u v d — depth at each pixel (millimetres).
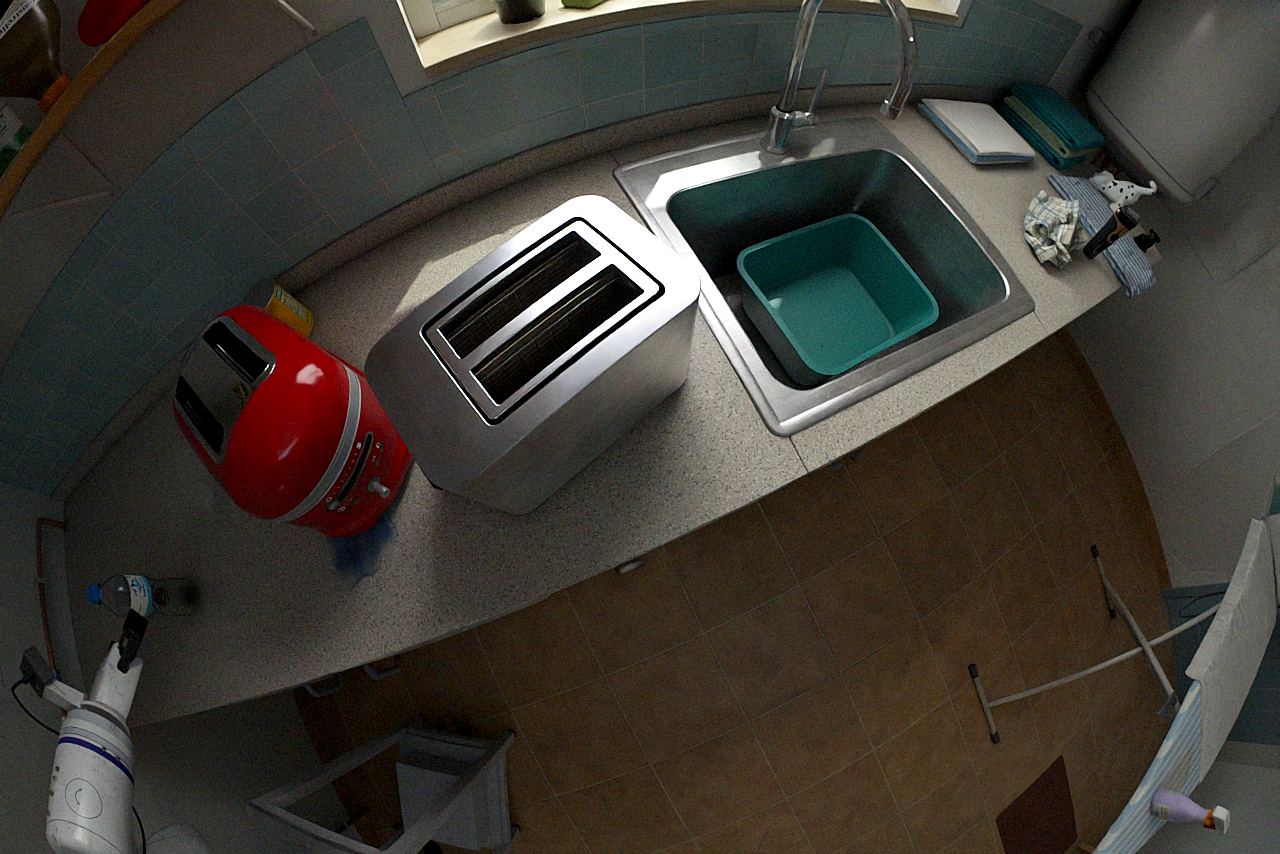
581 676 1240
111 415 478
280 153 377
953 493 1376
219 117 276
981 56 603
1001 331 551
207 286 462
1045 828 933
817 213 798
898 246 785
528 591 463
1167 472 1119
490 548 476
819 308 859
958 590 1281
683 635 1273
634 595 1309
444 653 1254
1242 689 315
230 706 823
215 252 427
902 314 807
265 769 806
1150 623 1158
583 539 479
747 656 1251
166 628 426
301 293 586
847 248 851
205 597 447
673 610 1295
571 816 1100
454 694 1216
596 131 599
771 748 1162
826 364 823
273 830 424
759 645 1260
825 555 1332
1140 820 293
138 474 501
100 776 106
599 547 476
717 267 849
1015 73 661
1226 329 675
